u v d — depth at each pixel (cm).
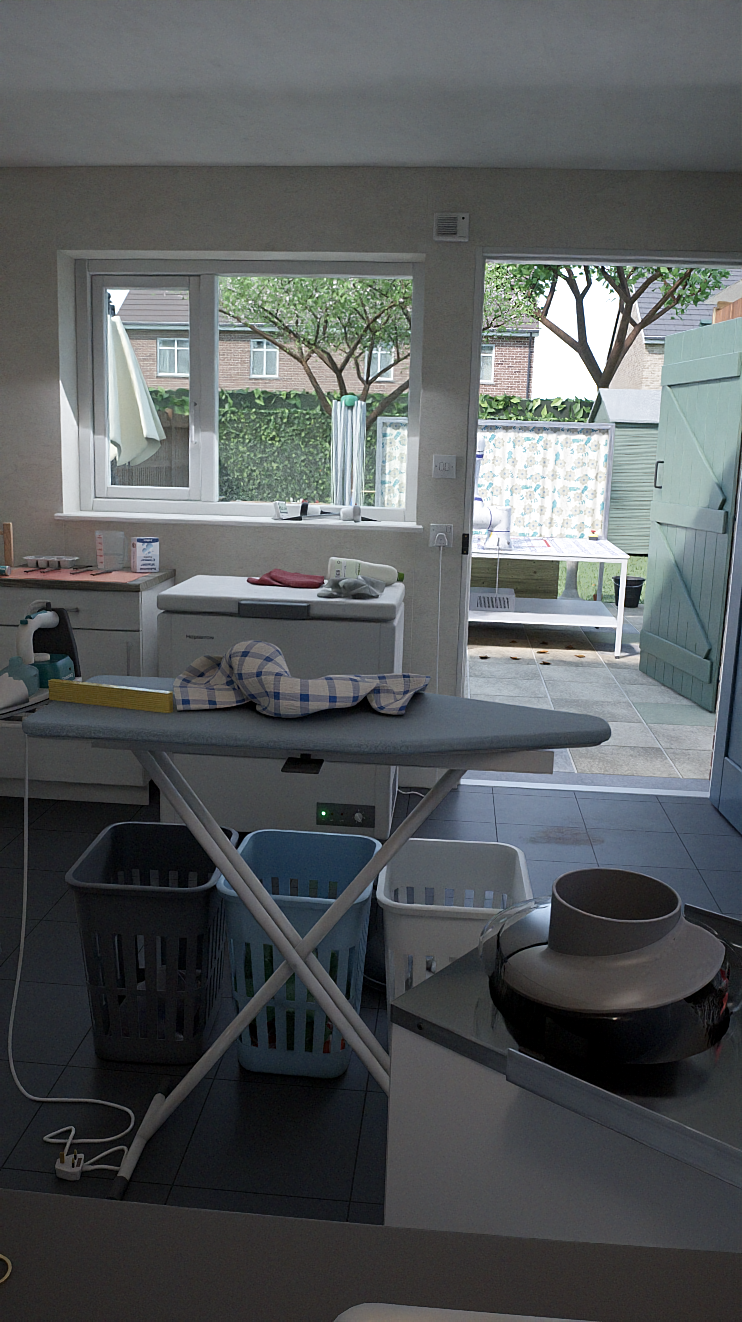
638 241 377.6
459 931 214.0
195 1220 58.9
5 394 409.7
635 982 116.9
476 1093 120.1
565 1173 113.4
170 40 263.7
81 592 375.8
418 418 416.1
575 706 573.4
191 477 431.7
